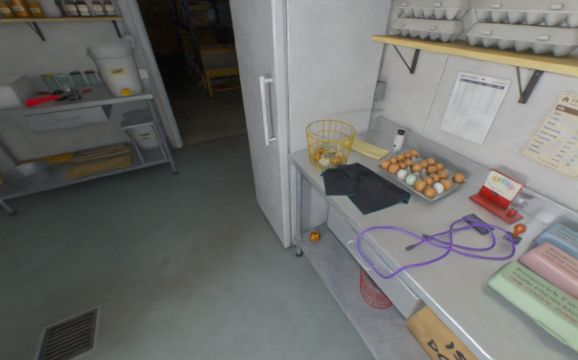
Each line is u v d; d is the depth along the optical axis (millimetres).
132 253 1802
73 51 2188
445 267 751
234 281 1628
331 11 1033
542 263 698
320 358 1281
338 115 1359
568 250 740
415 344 1161
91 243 1873
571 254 736
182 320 1428
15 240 1891
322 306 1499
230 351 1303
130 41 2288
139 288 1584
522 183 948
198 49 4300
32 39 2035
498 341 588
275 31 968
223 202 2263
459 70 1031
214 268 1706
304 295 1554
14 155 2369
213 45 4662
